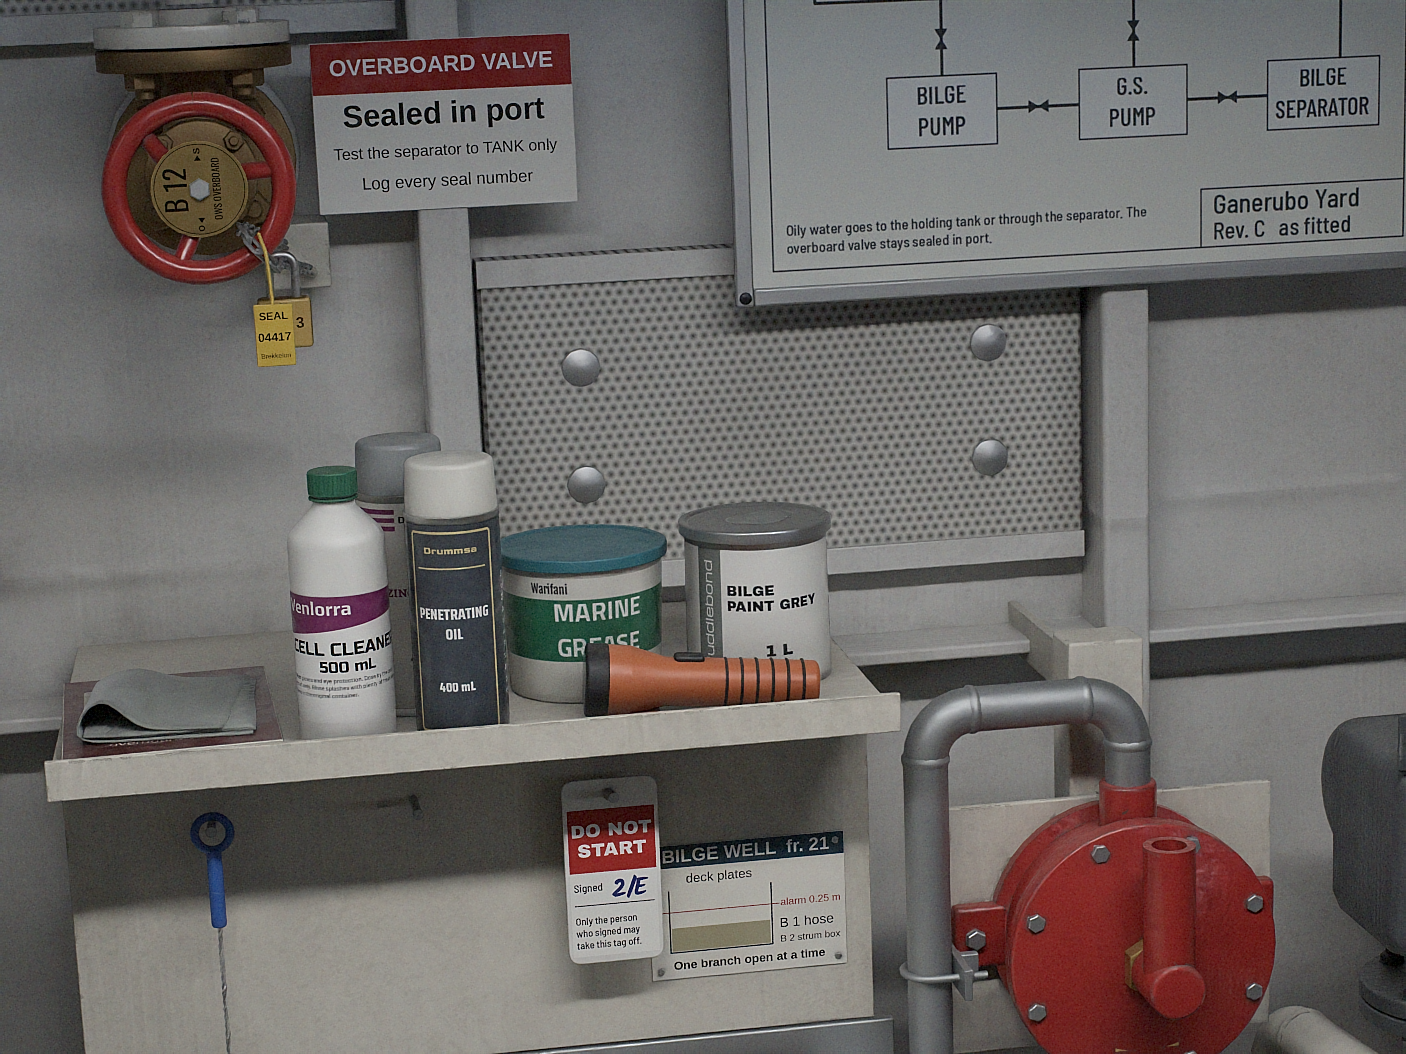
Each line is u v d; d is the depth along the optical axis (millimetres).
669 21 2216
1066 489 2319
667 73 2224
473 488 1885
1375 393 2379
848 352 2265
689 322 2238
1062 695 2035
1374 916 2112
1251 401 2362
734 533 2001
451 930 2050
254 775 1885
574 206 2234
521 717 1984
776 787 2070
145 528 2229
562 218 2234
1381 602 2383
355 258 2213
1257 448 2372
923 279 2209
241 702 1984
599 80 2217
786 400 2264
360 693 1898
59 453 2206
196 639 2245
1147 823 2042
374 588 1894
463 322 2168
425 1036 2064
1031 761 2396
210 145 1860
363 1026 2054
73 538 2222
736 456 2267
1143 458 2283
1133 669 2110
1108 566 2297
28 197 2162
